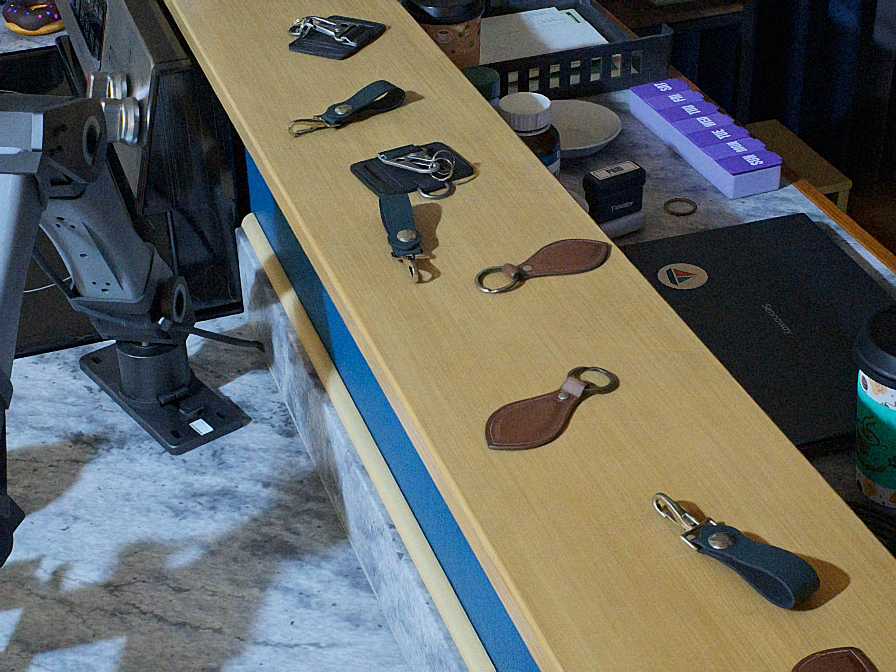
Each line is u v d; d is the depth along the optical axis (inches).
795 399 49.76
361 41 57.28
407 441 46.61
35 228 45.67
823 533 34.85
